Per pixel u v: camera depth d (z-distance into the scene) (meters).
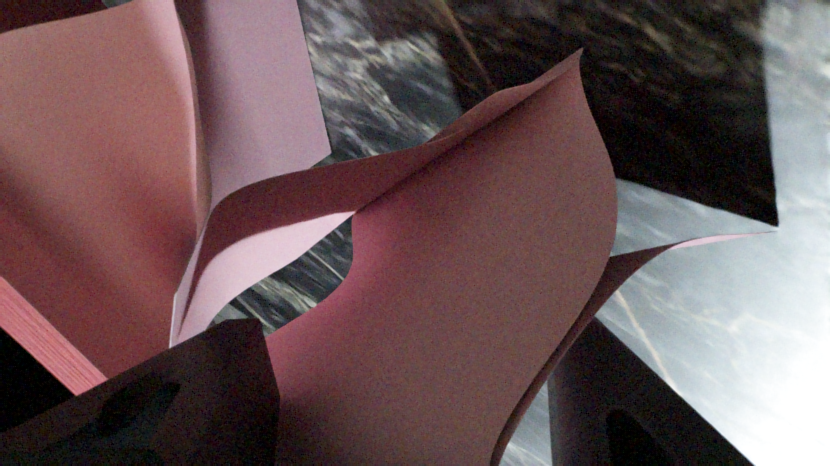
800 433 0.184
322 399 0.148
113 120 0.179
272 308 0.367
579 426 0.127
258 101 0.195
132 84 0.175
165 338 0.204
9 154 0.170
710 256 0.159
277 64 0.191
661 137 0.144
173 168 0.196
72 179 0.179
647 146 0.148
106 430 0.121
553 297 0.128
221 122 0.189
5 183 0.172
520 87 0.132
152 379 0.127
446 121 0.181
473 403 0.124
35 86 0.166
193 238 0.213
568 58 0.136
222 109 0.188
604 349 0.135
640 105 0.142
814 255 0.142
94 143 0.179
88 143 0.178
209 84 0.179
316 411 0.147
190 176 0.201
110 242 0.189
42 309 0.176
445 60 0.166
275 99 0.198
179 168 0.197
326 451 0.141
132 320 0.196
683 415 0.127
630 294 0.186
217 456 0.118
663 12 0.125
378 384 0.140
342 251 0.270
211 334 0.139
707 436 0.125
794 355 0.166
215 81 0.181
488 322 0.134
